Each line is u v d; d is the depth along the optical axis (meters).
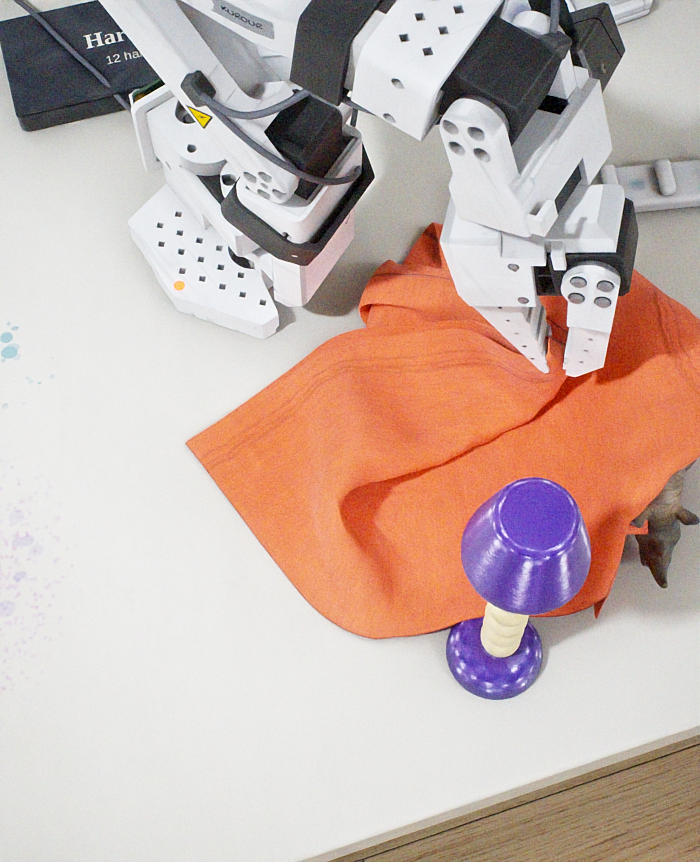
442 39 0.461
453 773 0.602
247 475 0.656
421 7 0.464
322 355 0.671
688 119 0.736
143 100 0.648
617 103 0.741
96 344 0.688
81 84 0.730
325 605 0.629
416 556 0.639
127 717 0.614
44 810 0.599
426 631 0.620
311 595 0.632
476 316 0.659
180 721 0.613
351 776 0.602
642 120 0.736
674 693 0.615
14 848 0.593
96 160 0.732
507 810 1.376
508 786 0.600
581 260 0.523
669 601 0.631
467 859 1.358
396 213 0.716
